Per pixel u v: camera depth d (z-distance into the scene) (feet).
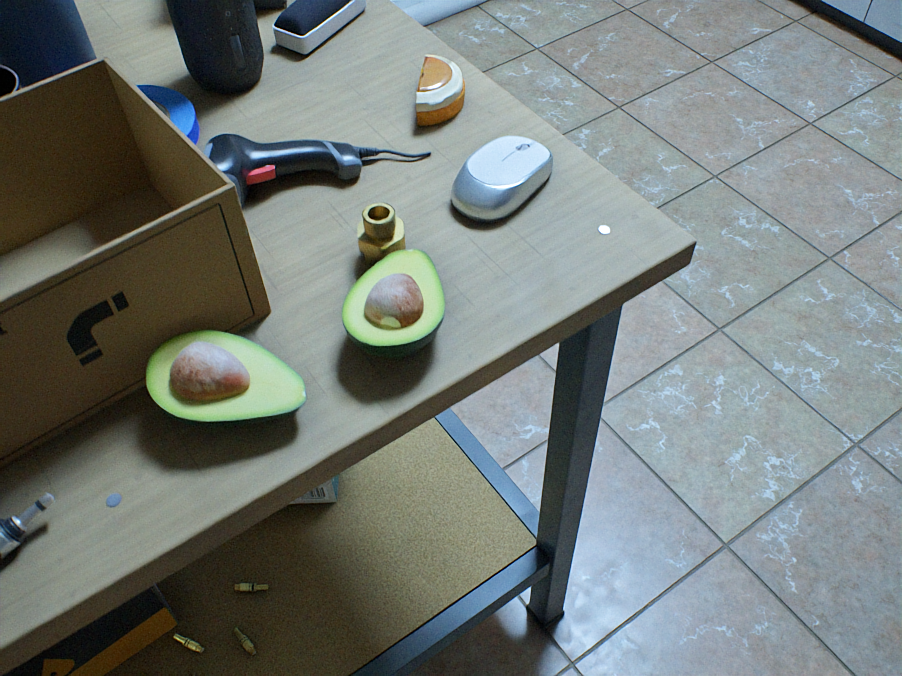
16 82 2.352
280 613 3.704
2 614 1.700
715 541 4.720
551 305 2.182
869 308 5.757
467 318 2.160
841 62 7.553
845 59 7.580
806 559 4.644
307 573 3.816
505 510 3.992
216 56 2.653
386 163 2.549
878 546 4.683
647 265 2.263
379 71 2.848
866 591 4.524
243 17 2.616
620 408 5.289
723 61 7.601
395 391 2.022
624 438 5.152
